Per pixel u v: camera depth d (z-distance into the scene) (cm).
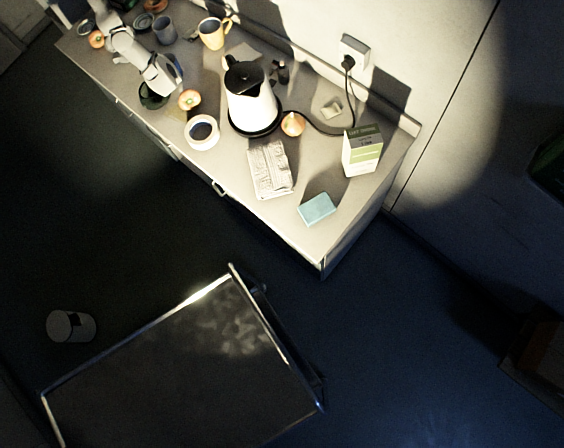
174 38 141.6
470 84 85.7
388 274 196.5
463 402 173.1
